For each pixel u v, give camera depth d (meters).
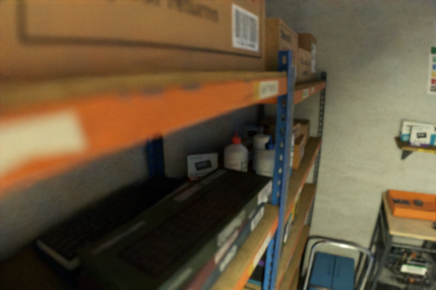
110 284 0.324
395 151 1.537
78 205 0.665
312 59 1.368
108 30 0.223
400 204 1.434
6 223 0.477
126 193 0.689
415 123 1.336
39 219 0.556
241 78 0.365
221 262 0.465
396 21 1.333
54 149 0.132
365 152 1.639
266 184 0.620
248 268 0.513
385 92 1.484
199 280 0.387
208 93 0.282
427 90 1.344
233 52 0.461
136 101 0.188
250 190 0.589
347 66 1.561
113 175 0.777
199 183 0.630
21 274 0.424
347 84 1.591
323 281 1.571
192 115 0.259
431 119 1.374
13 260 0.459
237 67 0.484
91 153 0.157
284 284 1.361
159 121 0.215
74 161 0.145
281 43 0.723
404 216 1.288
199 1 0.346
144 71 0.276
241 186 0.611
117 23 0.231
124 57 0.247
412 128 1.285
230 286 0.444
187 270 0.358
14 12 0.144
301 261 2.061
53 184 0.590
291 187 0.989
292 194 0.931
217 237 0.429
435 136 1.286
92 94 0.155
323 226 1.916
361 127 1.615
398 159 1.537
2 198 0.468
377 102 1.524
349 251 1.856
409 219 1.266
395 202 1.458
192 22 0.339
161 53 0.295
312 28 1.600
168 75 0.222
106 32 0.222
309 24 1.602
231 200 0.544
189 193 0.577
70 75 0.197
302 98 0.828
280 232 0.761
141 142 0.877
